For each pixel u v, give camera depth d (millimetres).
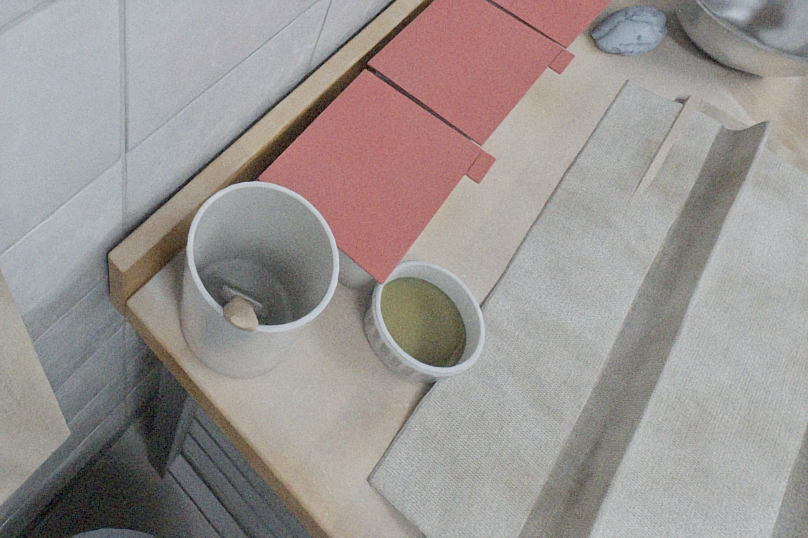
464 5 756
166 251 606
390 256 559
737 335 592
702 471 522
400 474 519
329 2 612
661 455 528
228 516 1092
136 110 442
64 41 331
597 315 598
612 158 718
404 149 628
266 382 562
